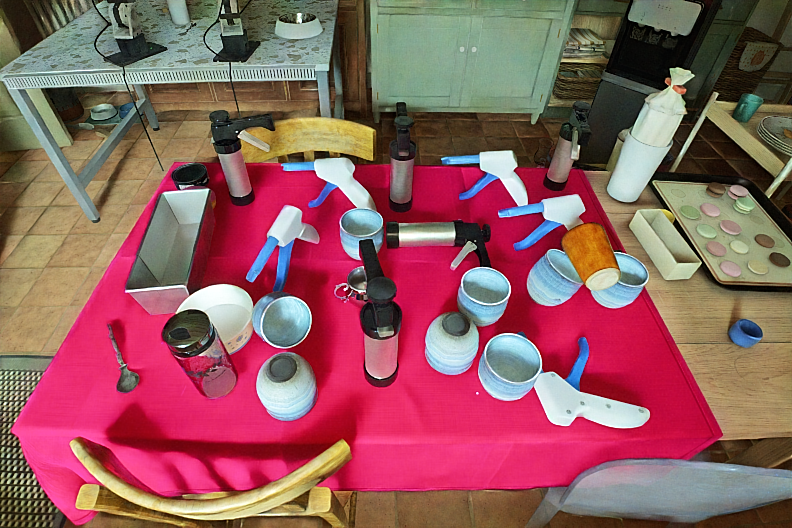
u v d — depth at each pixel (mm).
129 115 2348
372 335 561
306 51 1625
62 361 680
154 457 661
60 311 1654
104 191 2208
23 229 1987
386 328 553
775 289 812
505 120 2860
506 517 1196
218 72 1508
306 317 701
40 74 1468
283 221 736
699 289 832
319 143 1179
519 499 1230
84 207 1954
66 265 1828
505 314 776
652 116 870
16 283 1748
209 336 555
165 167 2372
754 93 3264
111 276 813
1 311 1643
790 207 1491
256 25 1839
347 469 696
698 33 1620
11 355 1501
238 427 616
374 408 644
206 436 605
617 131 2023
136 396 644
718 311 793
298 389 586
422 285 820
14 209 2090
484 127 2773
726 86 2790
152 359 691
